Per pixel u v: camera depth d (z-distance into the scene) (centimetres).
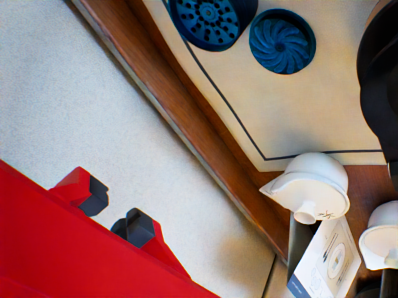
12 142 25.1
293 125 40.5
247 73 36.1
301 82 35.3
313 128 40.0
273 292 60.2
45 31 27.4
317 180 37.2
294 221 50.5
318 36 30.7
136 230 14.2
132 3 32.6
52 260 7.2
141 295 9.2
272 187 39.0
